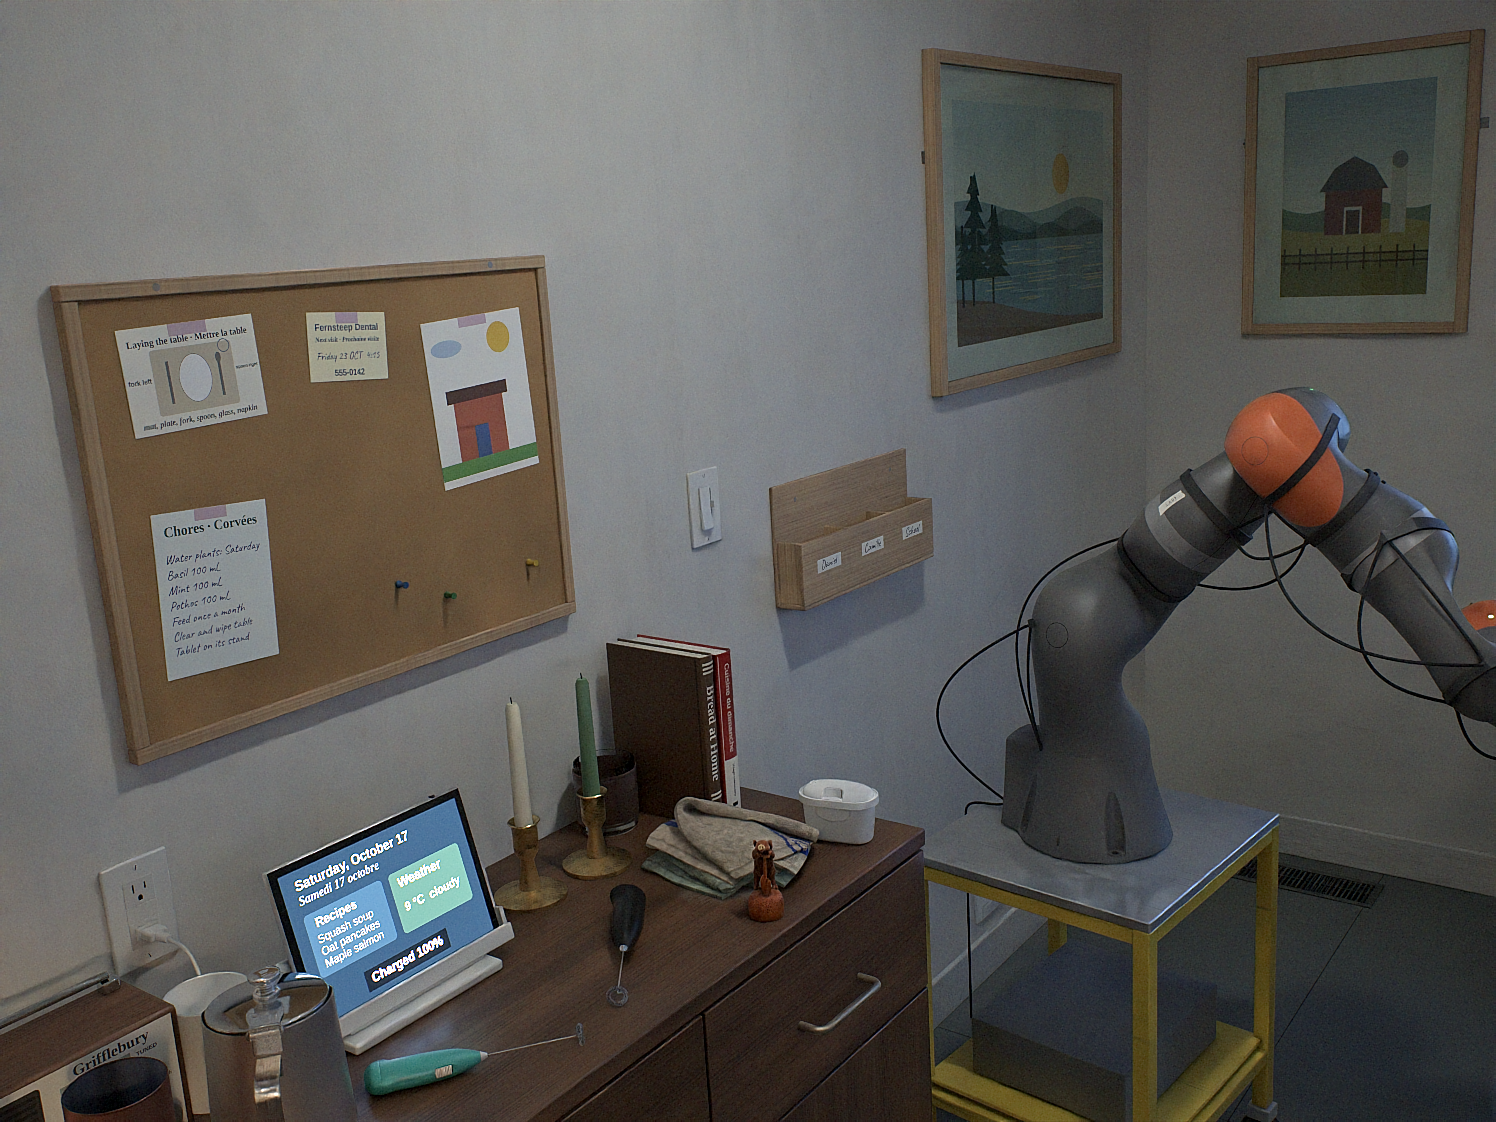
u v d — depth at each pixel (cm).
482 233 172.9
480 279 171.6
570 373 187.4
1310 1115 253.5
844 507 243.1
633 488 199.6
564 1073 135.7
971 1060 237.8
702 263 207.6
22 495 130.9
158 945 145.5
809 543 226.1
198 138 141.9
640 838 188.0
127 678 138.9
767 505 226.1
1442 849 332.4
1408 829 337.3
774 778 234.5
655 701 190.8
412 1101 132.7
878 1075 181.6
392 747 168.6
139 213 137.6
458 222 169.7
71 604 135.5
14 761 132.5
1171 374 347.5
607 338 192.5
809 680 240.5
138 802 142.9
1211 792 364.9
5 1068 117.7
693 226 205.2
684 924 163.7
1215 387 341.8
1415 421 316.9
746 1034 156.5
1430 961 302.1
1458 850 330.3
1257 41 319.5
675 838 176.0
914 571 266.3
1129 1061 217.8
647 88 194.6
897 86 246.4
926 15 252.1
